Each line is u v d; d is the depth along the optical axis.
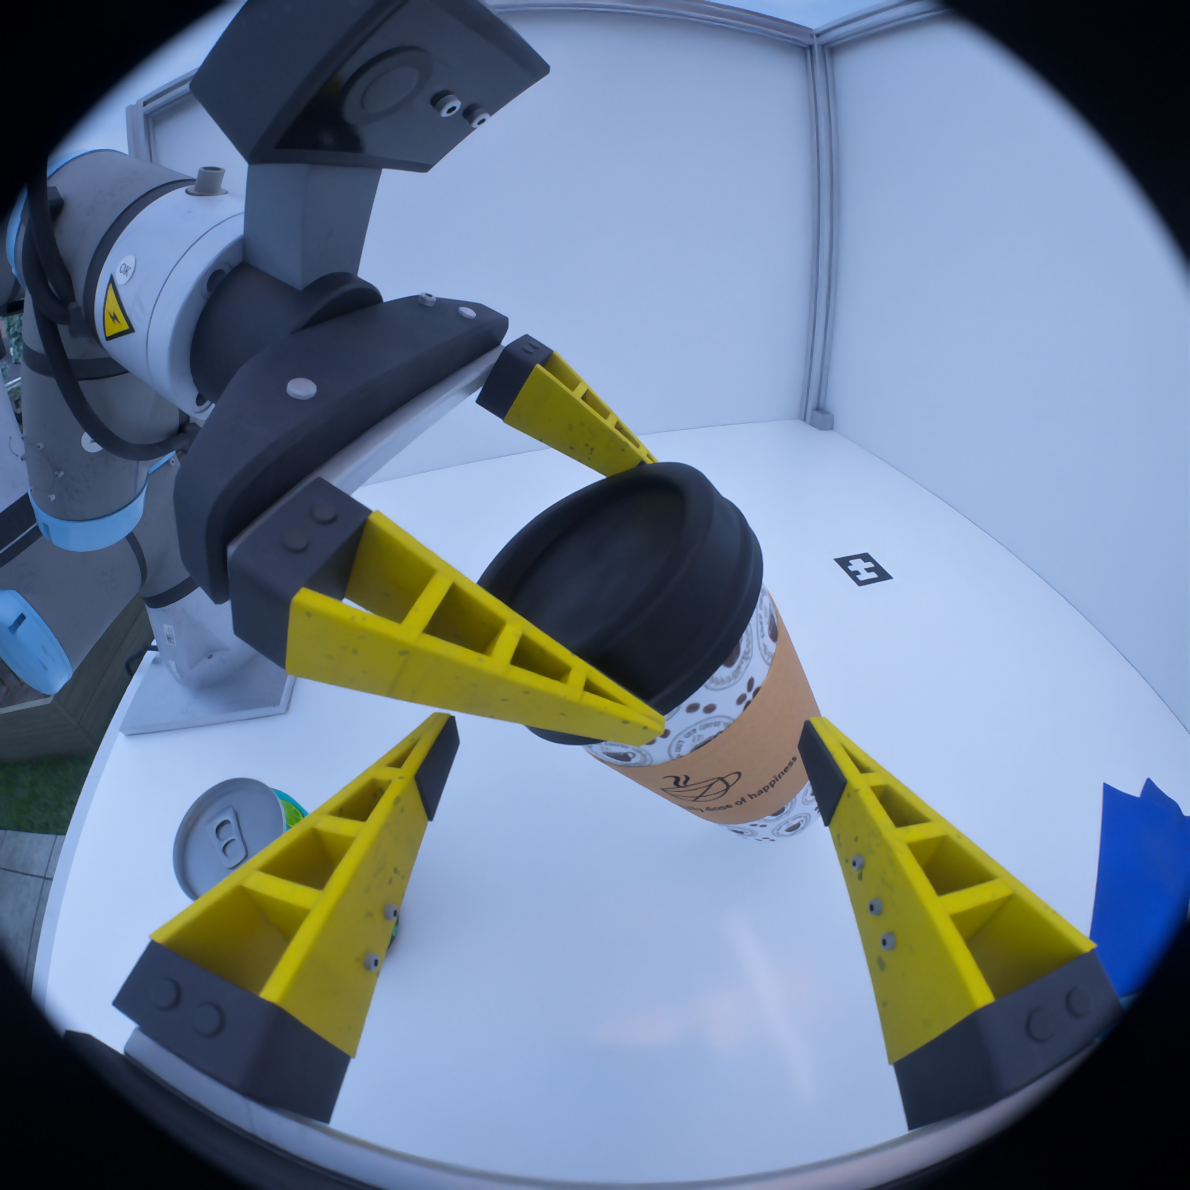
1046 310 0.276
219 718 0.314
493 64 0.058
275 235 0.073
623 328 0.604
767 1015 0.157
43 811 0.855
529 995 0.177
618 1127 0.121
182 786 0.268
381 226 0.450
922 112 0.281
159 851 0.222
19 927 0.504
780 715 0.128
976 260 0.333
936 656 0.317
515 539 0.159
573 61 0.355
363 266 0.475
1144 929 0.098
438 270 0.504
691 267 0.563
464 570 0.460
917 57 0.228
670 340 0.626
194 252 0.068
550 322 0.579
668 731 0.113
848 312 0.576
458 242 0.488
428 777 0.081
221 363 0.083
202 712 0.315
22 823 0.779
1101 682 0.257
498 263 0.516
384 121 0.060
